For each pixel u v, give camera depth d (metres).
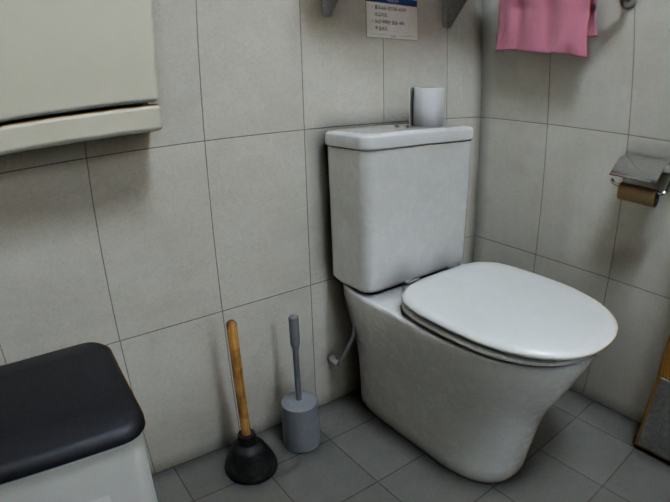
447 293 1.054
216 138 1.015
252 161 1.080
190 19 0.906
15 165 0.792
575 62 1.172
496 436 1.011
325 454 1.219
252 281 1.166
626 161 1.045
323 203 1.225
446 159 1.178
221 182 1.050
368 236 1.109
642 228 1.128
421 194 1.160
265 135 1.080
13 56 0.656
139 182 0.944
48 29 0.676
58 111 0.727
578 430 1.228
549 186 1.341
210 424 1.204
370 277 1.145
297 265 1.230
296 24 1.044
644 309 1.163
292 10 1.027
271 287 1.202
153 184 0.963
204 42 0.938
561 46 1.116
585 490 1.019
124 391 0.723
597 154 1.190
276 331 1.248
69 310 0.924
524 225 1.446
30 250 0.848
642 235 1.131
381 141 1.037
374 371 1.296
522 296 1.021
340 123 1.188
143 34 0.770
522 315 0.939
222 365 1.179
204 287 1.095
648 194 1.014
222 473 1.153
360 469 1.162
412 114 1.226
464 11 1.330
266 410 1.301
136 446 0.669
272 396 1.299
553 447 1.178
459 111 1.424
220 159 1.034
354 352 1.437
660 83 0.995
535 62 1.273
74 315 0.932
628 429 1.201
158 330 1.055
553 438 1.211
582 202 1.262
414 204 1.155
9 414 0.640
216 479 1.133
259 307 1.198
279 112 1.084
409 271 1.211
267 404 1.297
